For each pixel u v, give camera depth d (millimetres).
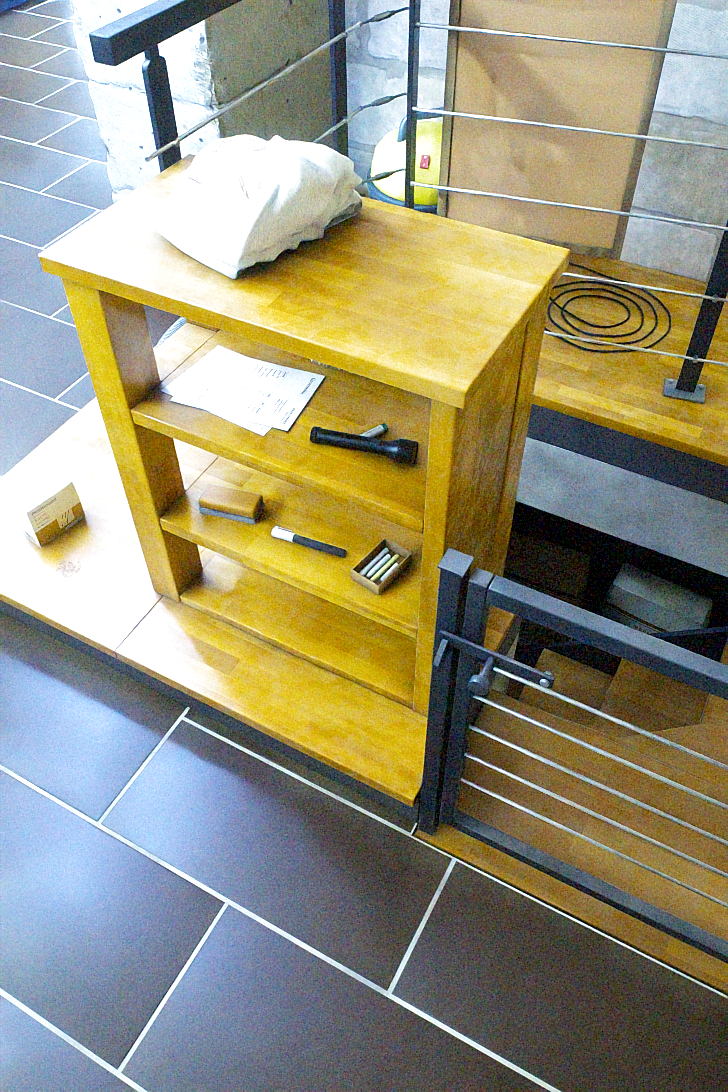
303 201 1139
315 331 1101
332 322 1114
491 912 1507
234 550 1547
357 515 1600
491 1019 1395
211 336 1543
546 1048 1366
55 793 1663
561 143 1895
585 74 1785
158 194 1348
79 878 1554
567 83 1808
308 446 1347
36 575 1841
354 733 1584
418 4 1774
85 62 2362
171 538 1664
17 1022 1398
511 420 1353
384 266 1201
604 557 3526
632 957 1455
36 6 4717
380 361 1058
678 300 2497
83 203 3211
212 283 1178
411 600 1468
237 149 1167
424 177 2126
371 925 1495
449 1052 1364
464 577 1060
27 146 3542
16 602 1797
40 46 4302
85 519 1947
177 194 1203
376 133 2762
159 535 1637
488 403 1198
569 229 2023
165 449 1541
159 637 1731
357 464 1319
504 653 1825
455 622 1116
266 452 1339
